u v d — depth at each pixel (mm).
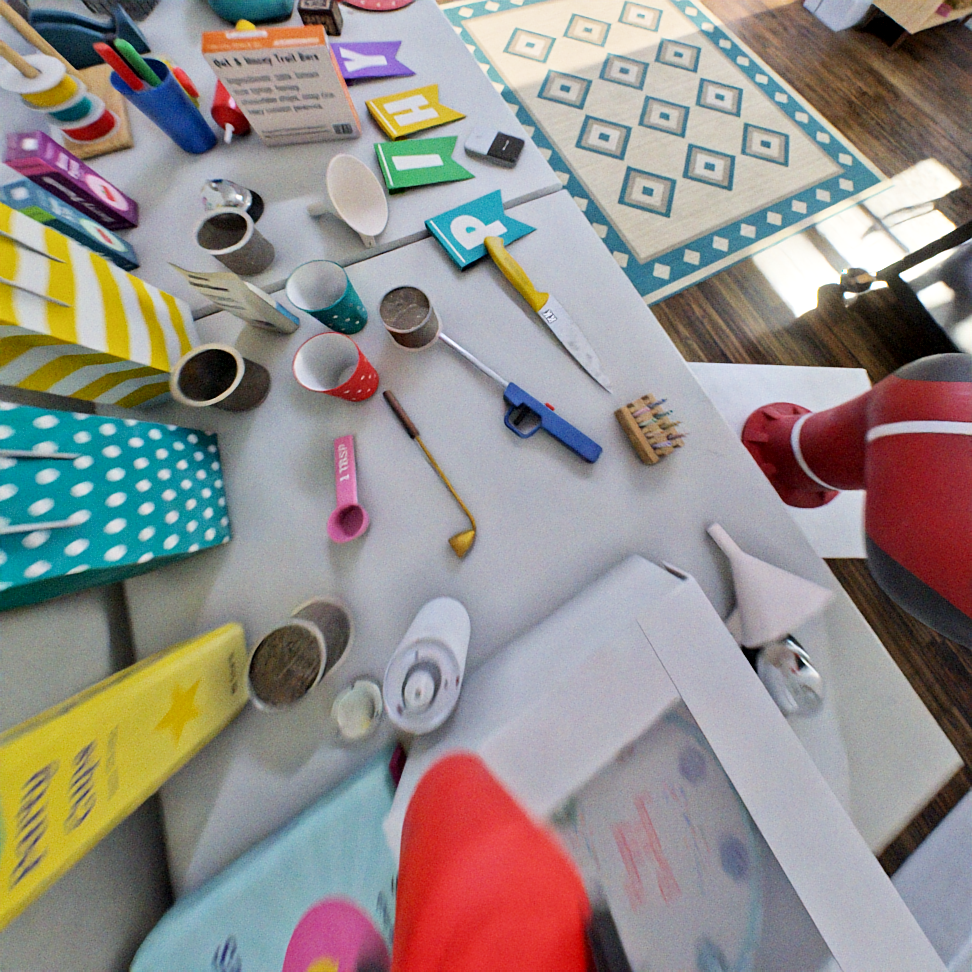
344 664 359
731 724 263
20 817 184
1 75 469
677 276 1439
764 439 649
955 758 371
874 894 238
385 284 507
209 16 670
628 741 255
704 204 1581
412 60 671
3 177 475
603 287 533
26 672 295
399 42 682
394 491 417
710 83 1869
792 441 594
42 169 409
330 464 422
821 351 1375
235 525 393
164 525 316
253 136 581
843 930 231
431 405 454
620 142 1672
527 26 1917
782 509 443
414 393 458
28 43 636
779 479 635
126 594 367
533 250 546
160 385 405
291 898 277
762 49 2011
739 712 266
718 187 1622
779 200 1623
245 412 434
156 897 307
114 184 530
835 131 1814
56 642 320
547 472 437
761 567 372
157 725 257
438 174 573
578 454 432
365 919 276
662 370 494
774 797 251
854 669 391
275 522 397
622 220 1516
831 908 234
